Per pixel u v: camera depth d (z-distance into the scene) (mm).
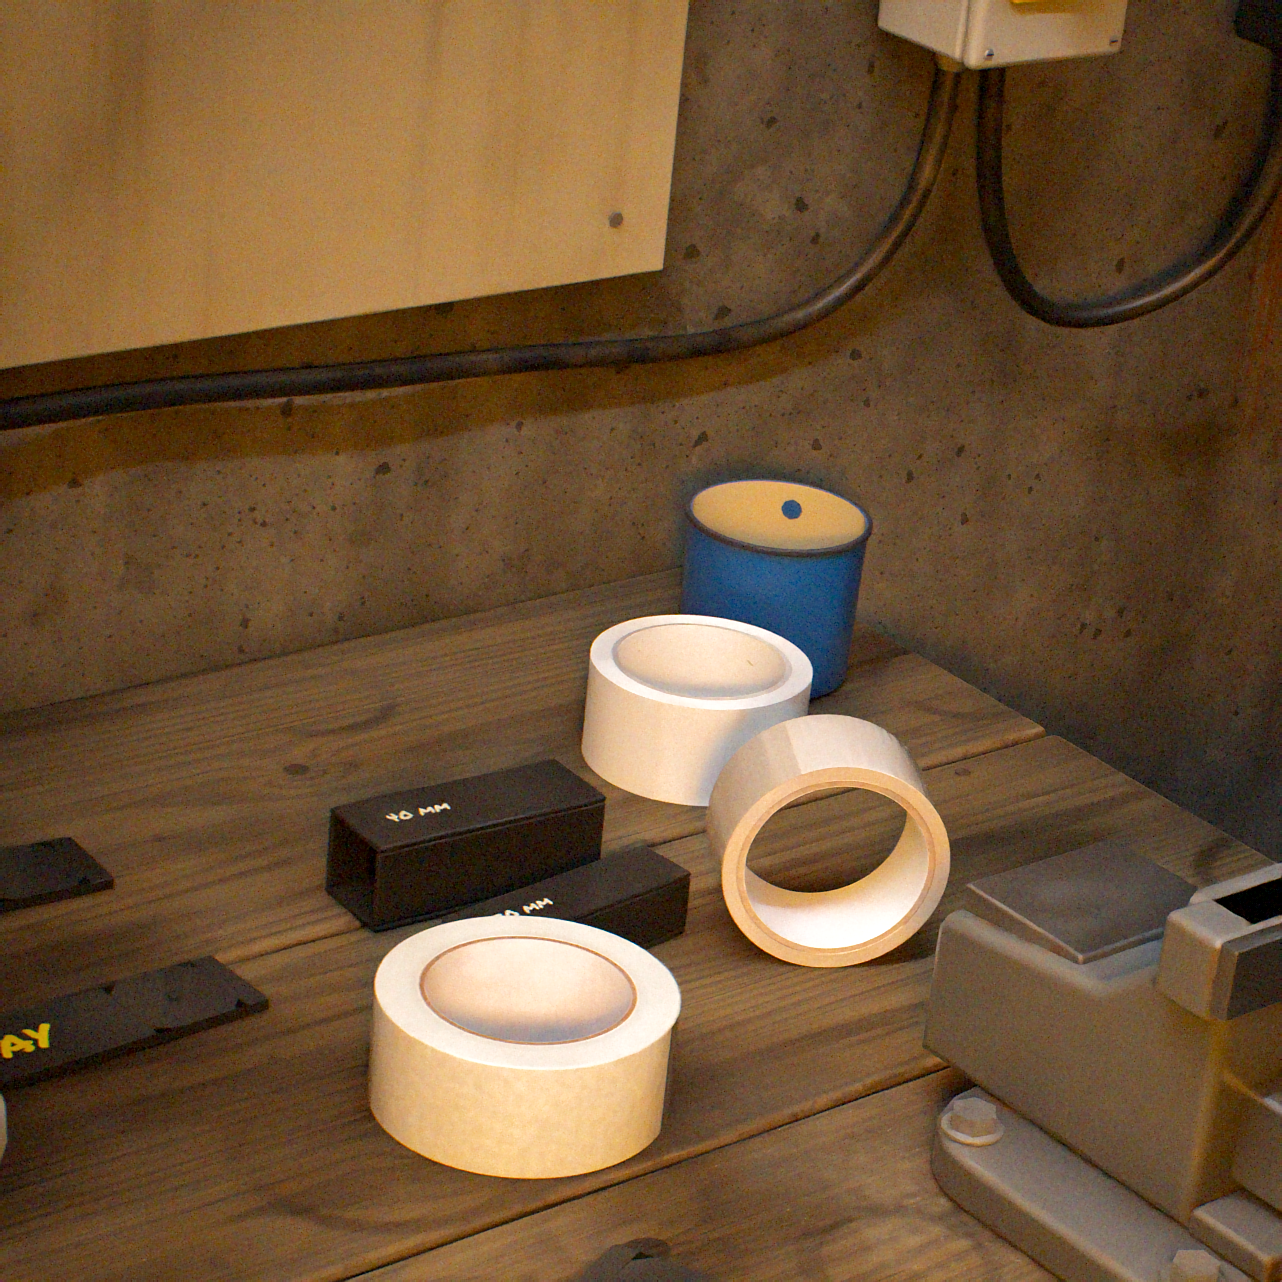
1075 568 2077
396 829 1475
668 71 1695
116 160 1514
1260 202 1916
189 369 1606
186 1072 1366
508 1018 1408
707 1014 1455
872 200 1847
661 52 1688
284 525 1678
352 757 1616
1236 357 2096
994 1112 1356
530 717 1676
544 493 1779
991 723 1735
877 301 1880
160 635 1656
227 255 1571
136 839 1523
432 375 1673
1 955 1424
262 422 1645
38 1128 1319
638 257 1730
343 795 1582
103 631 1633
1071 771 1700
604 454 1795
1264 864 1639
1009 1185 1329
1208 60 1975
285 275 1596
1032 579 2055
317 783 1589
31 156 1486
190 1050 1380
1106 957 1346
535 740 1655
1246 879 1293
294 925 1475
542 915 1447
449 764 1622
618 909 1470
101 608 1628
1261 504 2169
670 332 1791
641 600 1811
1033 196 1926
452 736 1648
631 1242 1302
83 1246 1257
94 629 1630
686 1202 1330
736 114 1762
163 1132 1327
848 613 1722
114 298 1541
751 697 1613
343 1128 1345
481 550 1766
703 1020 1450
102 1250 1257
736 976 1485
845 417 1899
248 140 1554
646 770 1612
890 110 1830
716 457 1848
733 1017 1455
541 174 1669
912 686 1762
